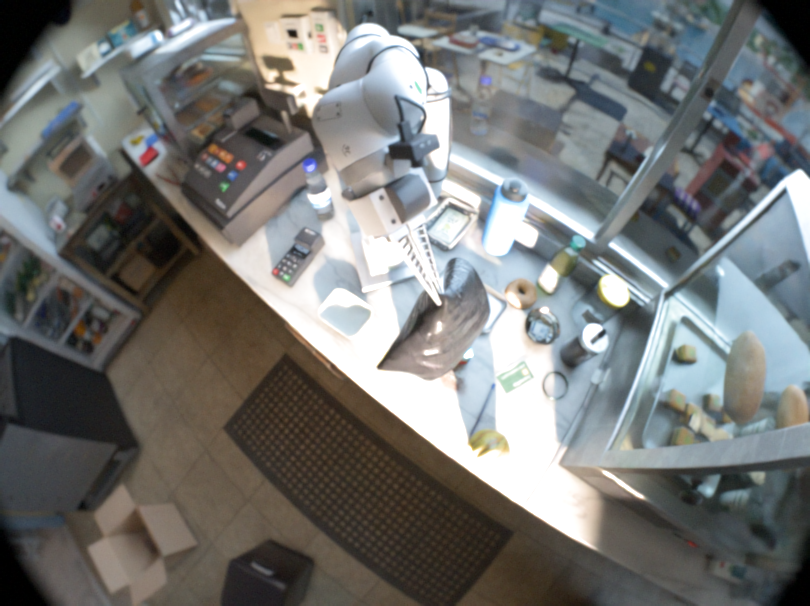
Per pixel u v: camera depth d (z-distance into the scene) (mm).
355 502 1365
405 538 1290
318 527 1311
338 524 1315
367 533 1307
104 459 1135
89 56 717
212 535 1248
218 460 1431
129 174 1177
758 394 250
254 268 844
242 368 1654
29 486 647
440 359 500
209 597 1077
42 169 911
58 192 1096
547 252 822
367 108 254
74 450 916
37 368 884
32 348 909
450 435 661
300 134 833
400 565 1230
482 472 625
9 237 697
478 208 875
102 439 1106
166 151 1168
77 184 1078
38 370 886
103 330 1538
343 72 297
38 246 841
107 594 922
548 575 1177
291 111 728
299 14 621
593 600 1078
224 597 826
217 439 1480
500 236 766
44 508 748
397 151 256
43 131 725
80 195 1021
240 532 1272
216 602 1069
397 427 1531
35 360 895
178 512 1274
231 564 902
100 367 1557
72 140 855
